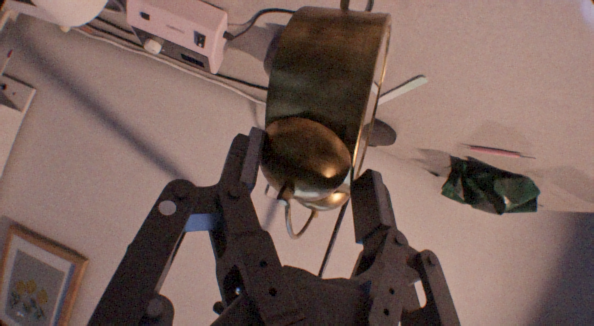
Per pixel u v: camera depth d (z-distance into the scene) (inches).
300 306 3.65
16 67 23.96
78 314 23.22
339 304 3.89
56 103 24.44
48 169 23.88
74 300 23.02
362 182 6.33
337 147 5.23
